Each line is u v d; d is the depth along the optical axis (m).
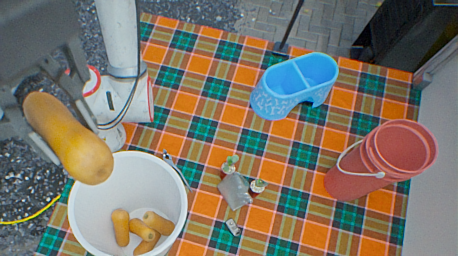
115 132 0.693
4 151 1.590
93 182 0.225
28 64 0.107
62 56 1.752
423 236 0.617
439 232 0.579
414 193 0.683
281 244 0.675
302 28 1.777
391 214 0.689
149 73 0.805
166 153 0.710
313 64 0.742
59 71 0.174
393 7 1.362
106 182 0.506
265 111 0.740
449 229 0.559
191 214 0.697
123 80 0.513
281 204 0.700
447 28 1.237
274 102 0.704
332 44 1.741
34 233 1.467
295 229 0.683
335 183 0.660
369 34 1.623
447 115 0.655
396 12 1.329
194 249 0.675
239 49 0.821
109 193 0.545
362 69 0.796
